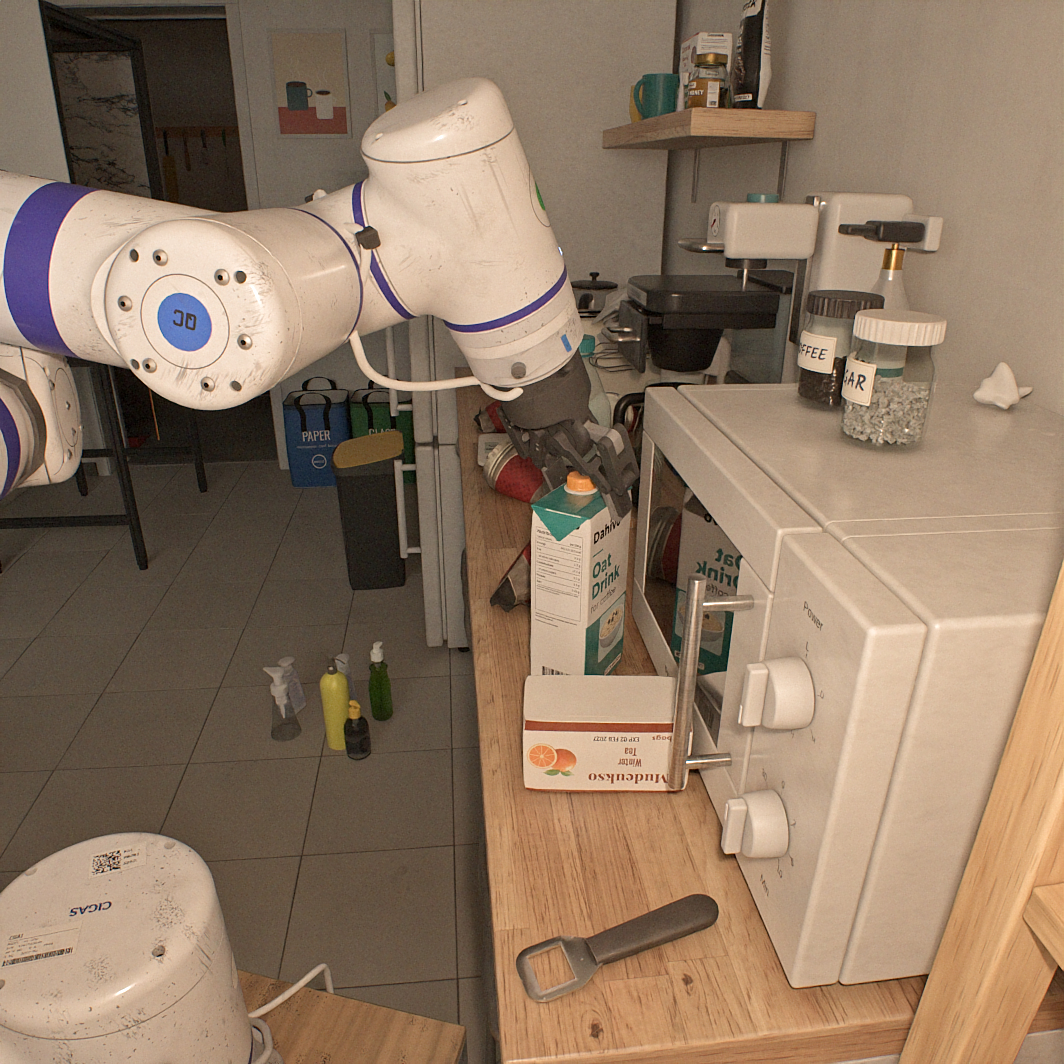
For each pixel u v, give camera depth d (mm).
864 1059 489
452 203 505
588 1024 471
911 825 425
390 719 2186
